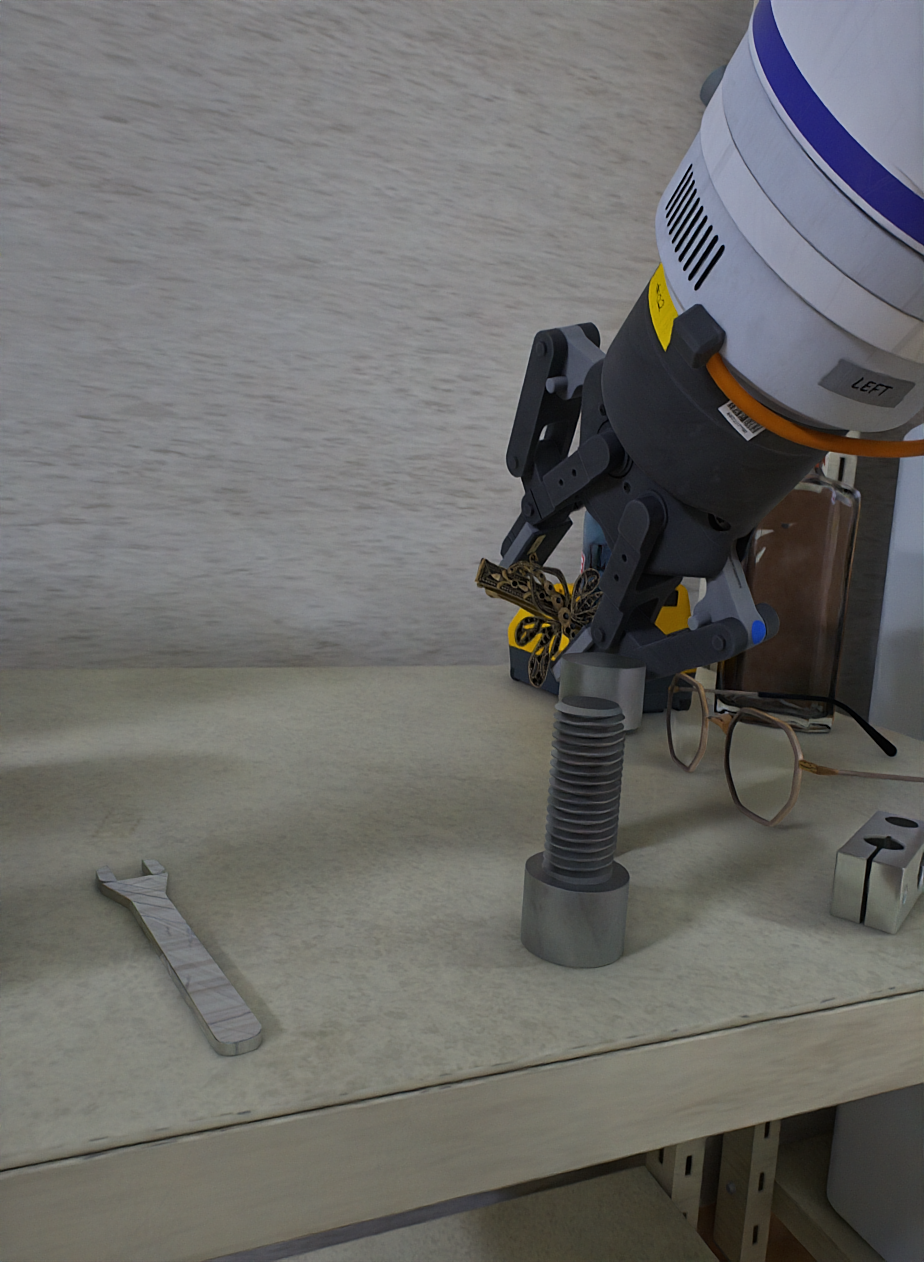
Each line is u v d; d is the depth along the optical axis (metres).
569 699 0.257
